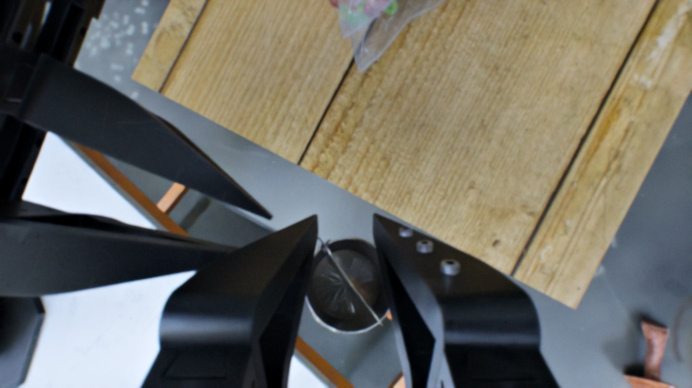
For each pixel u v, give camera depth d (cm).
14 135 12.2
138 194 43.3
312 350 40.9
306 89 33.2
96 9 13.4
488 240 30.7
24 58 9.9
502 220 30.7
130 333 38.5
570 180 30.3
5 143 12.2
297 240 10.9
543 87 30.9
